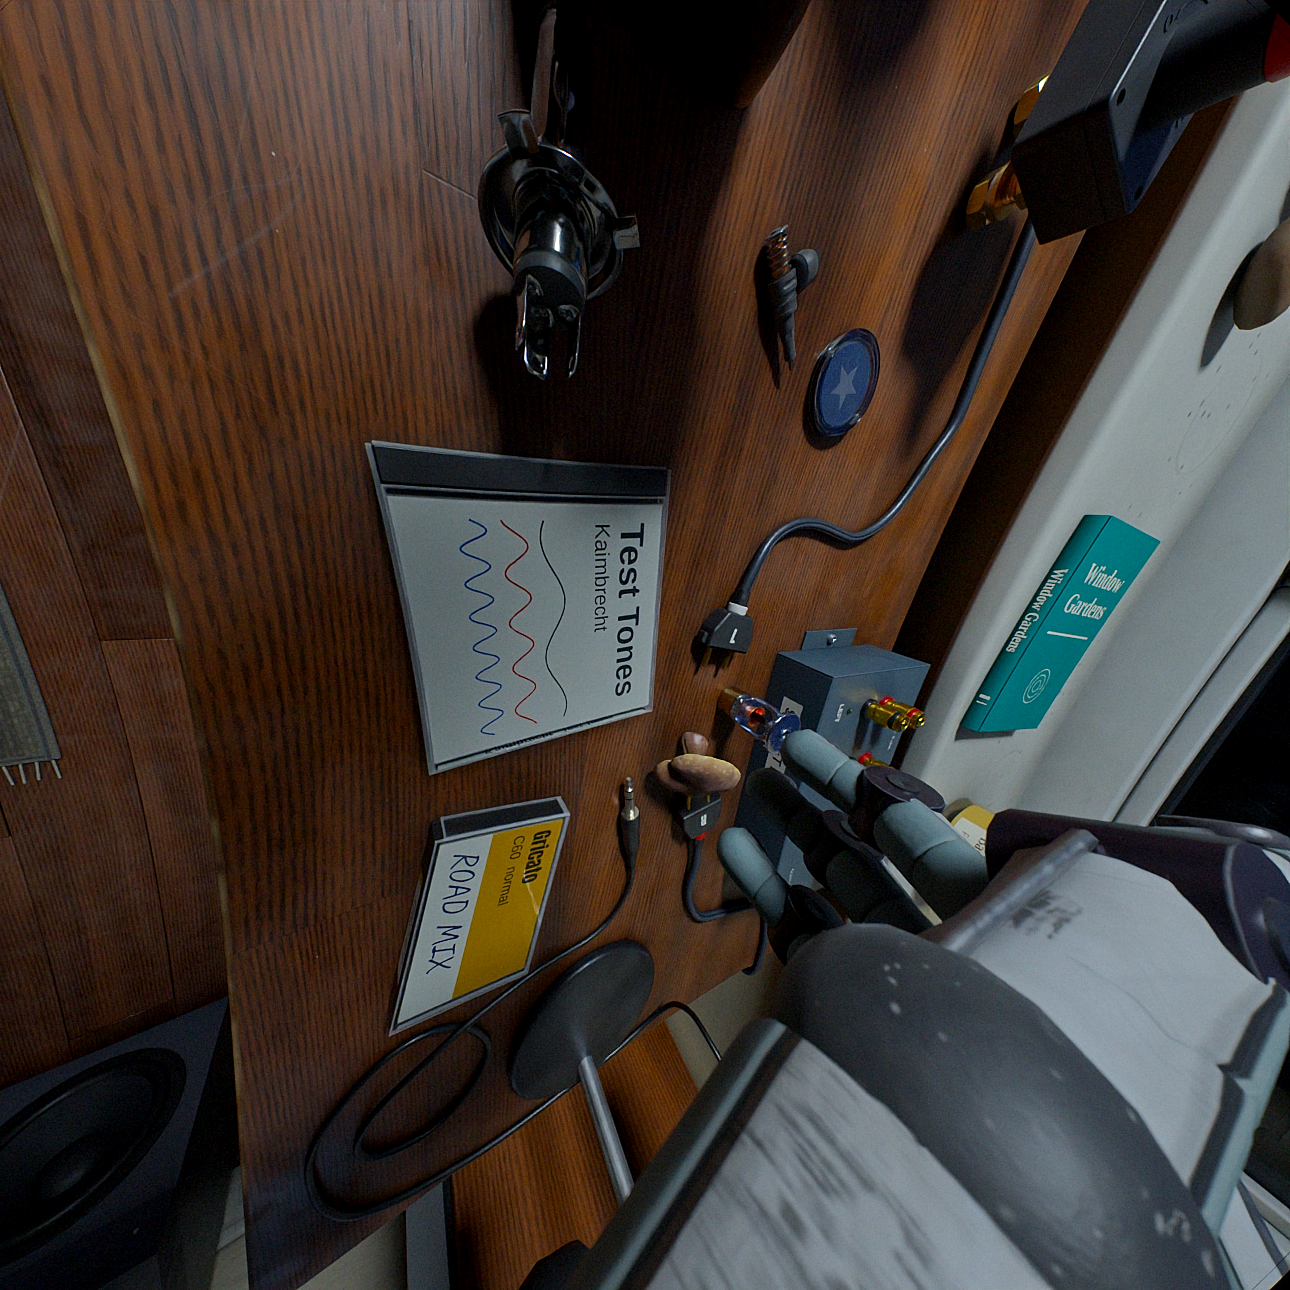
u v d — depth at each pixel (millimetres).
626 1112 512
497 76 148
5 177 627
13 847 845
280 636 166
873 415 278
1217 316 298
